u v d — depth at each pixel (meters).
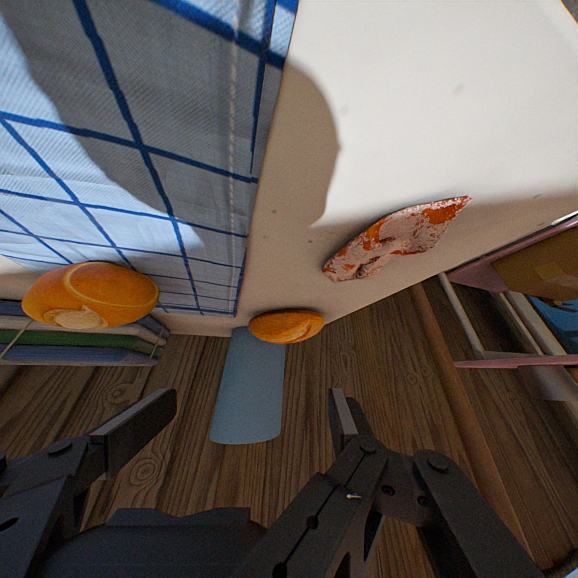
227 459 0.459
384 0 0.052
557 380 0.508
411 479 0.058
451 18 0.055
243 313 0.308
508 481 0.693
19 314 0.245
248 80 0.064
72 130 0.077
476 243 0.147
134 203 0.110
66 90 0.066
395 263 0.173
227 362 0.361
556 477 0.783
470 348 1.006
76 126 0.076
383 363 0.765
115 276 0.150
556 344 1.078
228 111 0.071
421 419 0.697
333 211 0.118
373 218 0.124
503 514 0.311
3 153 0.085
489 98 0.070
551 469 0.795
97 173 0.093
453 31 0.057
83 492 0.065
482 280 0.891
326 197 0.109
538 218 0.124
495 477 0.335
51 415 0.391
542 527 0.654
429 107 0.073
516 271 0.670
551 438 0.885
